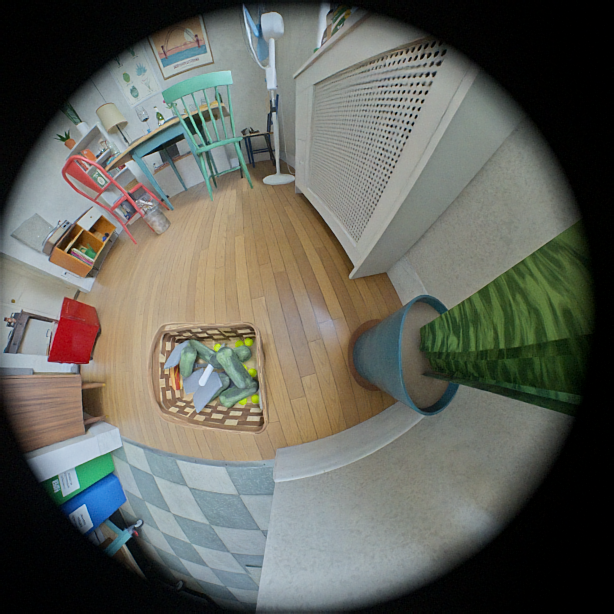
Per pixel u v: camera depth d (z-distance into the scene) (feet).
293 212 2.225
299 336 1.447
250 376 1.096
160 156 1.971
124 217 2.897
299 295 1.610
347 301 1.578
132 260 2.140
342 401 1.192
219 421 0.874
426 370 0.551
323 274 1.710
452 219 0.539
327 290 1.630
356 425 1.070
